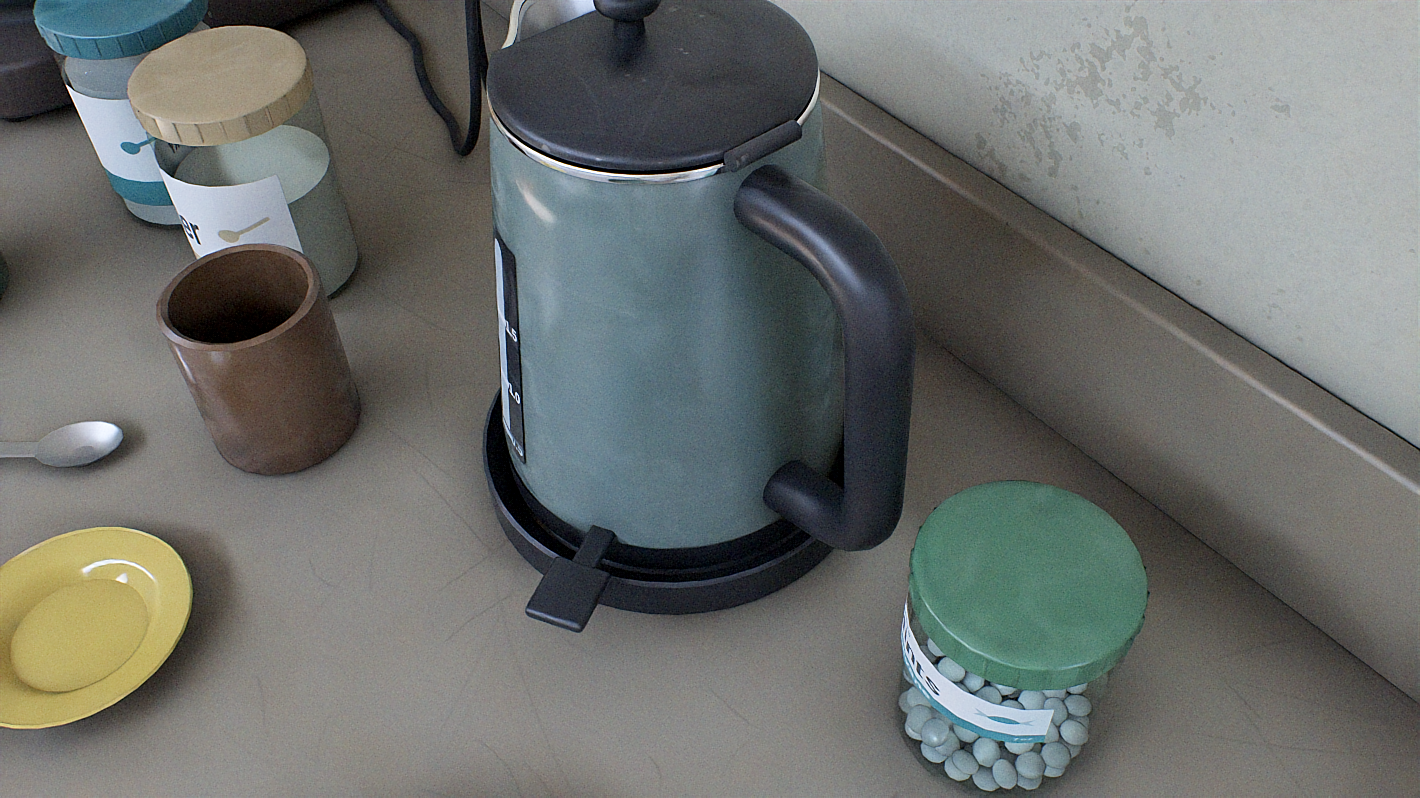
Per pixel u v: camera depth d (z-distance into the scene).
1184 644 0.538
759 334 0.476
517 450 0.548
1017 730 0.448
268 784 0.505
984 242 0.593
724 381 0.482
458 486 0.606
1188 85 0.487
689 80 0.437
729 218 0.438
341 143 0.796
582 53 0.450
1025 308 0.593
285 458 0.604
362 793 0.501
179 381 0.658
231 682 0.536
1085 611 0.431
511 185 0.452
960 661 0.434
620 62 0.444
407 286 0.704
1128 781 0.497
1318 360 0.500
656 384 0.478
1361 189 0.450
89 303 0.700
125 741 0.519
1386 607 0.504
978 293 0.615
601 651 0.542
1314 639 0.538
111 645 0.544
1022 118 0.566
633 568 0.554
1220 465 0.540
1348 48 0.428
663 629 0.549
